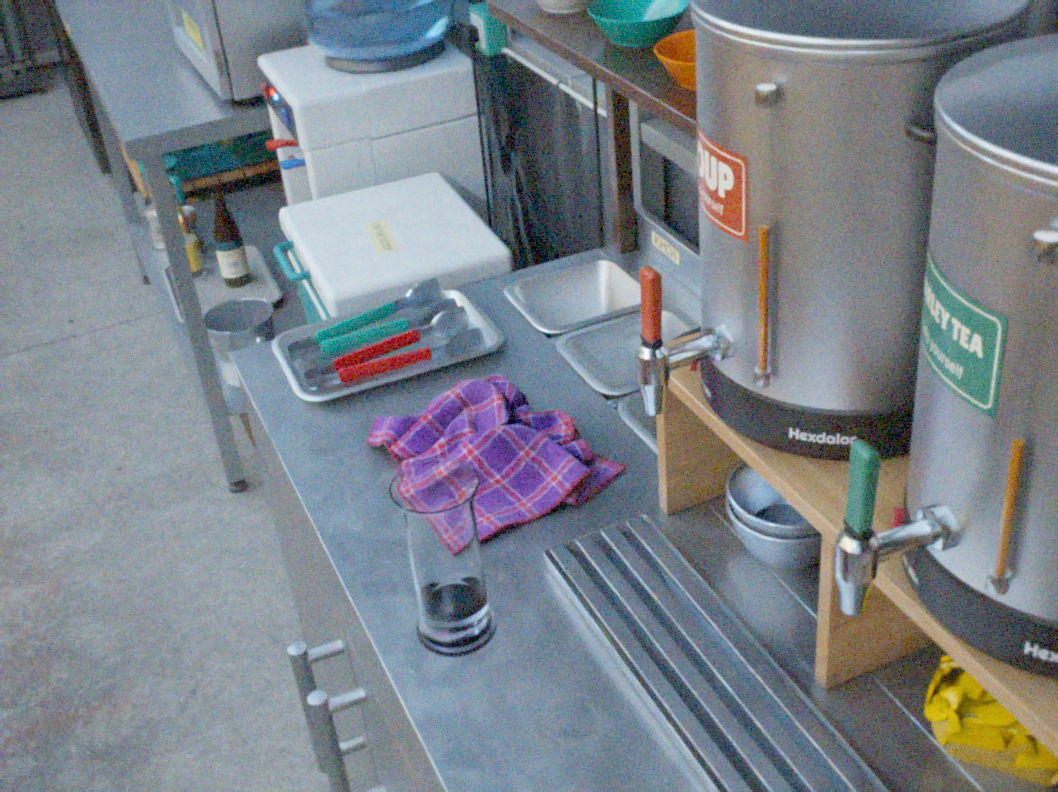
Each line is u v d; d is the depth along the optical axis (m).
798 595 1.199
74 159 4.723
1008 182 0.691
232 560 2.670
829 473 1.040
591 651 1.162
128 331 3.556
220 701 2.330
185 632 2.495
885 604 1.074
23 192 4.495
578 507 1.340
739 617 1.182
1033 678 0.836
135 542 2.749
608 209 2.112
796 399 1.033
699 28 0.952
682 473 1.297
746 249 0.994
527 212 2.478
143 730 2.285
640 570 1.218
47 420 3.199
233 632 2.484
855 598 0.833
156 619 2.534
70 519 2.839
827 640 1.066
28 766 2.234
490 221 2.331
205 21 2.376
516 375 1.569
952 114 0.732
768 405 1.049
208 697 2.341
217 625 2.505
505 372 1.577
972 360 0.767
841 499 1.011
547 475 1.354
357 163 2.210
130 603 2.582
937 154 0.778
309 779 2.159
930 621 0.891
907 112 0.887
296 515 1.524
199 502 2.852
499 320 1.687
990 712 0.986
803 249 0.959
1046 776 0.986
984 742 0.987
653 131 1.761
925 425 0.845
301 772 2.174
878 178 0.914
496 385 1.491
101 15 3.154
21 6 5.549
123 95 2.610
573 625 1.192
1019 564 0.801
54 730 2.303
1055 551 0.780
